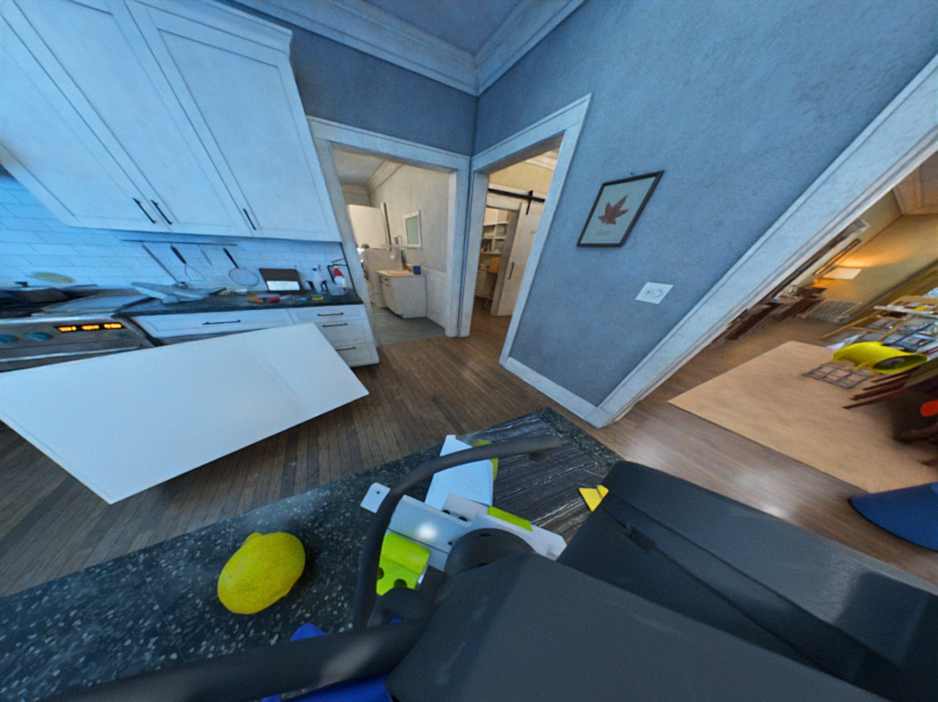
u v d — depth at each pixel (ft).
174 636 0.752
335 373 4.743
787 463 4.543
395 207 11.976
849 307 16.193
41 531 2.961
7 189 3.599
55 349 3.792
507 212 15.373
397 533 0.435
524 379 7.025
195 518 3.178
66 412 2.731
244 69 3.284
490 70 4.599
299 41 3.792
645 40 2.778
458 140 5.565
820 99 2.021
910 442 5.248
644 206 3.293
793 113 2.145
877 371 8.414
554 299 5.177
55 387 2.721
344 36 3.915
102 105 3.036
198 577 0.886
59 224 4.014
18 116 2.864
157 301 4.557
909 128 1.756
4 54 2.606
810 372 8.054
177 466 3.170
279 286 5.838
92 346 3.962
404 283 11.245
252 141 3.748
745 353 10.062
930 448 5.098
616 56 3.040
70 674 0.679
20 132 2.935
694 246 2.990
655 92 2.846
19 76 2.714
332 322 5.653
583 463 1.451
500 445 0.243
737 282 2.745
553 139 4.125
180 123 3.353
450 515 0.448
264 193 4.206
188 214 3.996
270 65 3.348
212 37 3.022
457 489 0.961
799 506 3.737
